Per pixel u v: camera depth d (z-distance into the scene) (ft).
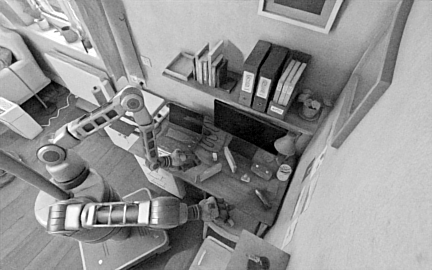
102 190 4.331
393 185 1.168
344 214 1.611
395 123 1.452
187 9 4.614
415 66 1.577
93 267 6.070
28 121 8.920
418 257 0.879
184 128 6.578
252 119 5.211
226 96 4.798
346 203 1.664
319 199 2.448
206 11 4.439
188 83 5.011
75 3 5.081
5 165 3.036
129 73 7.437
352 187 1.685
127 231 6.330
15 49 8.768
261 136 5.500
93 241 4.831
